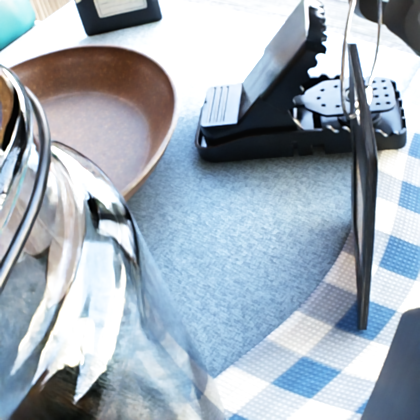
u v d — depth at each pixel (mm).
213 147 245
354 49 154
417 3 150
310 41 201
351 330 183
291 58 207
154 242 228
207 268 214
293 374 177
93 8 341
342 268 200
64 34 368
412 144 236
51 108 300
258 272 209
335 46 298
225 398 174
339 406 167
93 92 301
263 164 246
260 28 324
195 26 339
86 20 348
